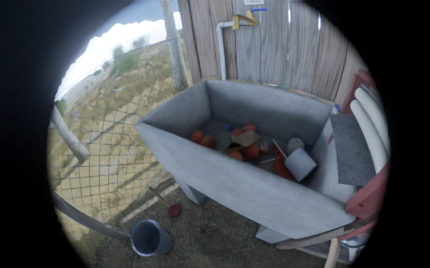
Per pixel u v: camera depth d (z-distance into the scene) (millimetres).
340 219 179
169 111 626
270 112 686
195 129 857
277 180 256
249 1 336
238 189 341
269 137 765
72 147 1486
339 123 288
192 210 1075
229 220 985
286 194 240
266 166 626
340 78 379
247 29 465
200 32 584
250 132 678
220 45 571
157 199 1171
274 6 309
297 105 565
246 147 623
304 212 240
